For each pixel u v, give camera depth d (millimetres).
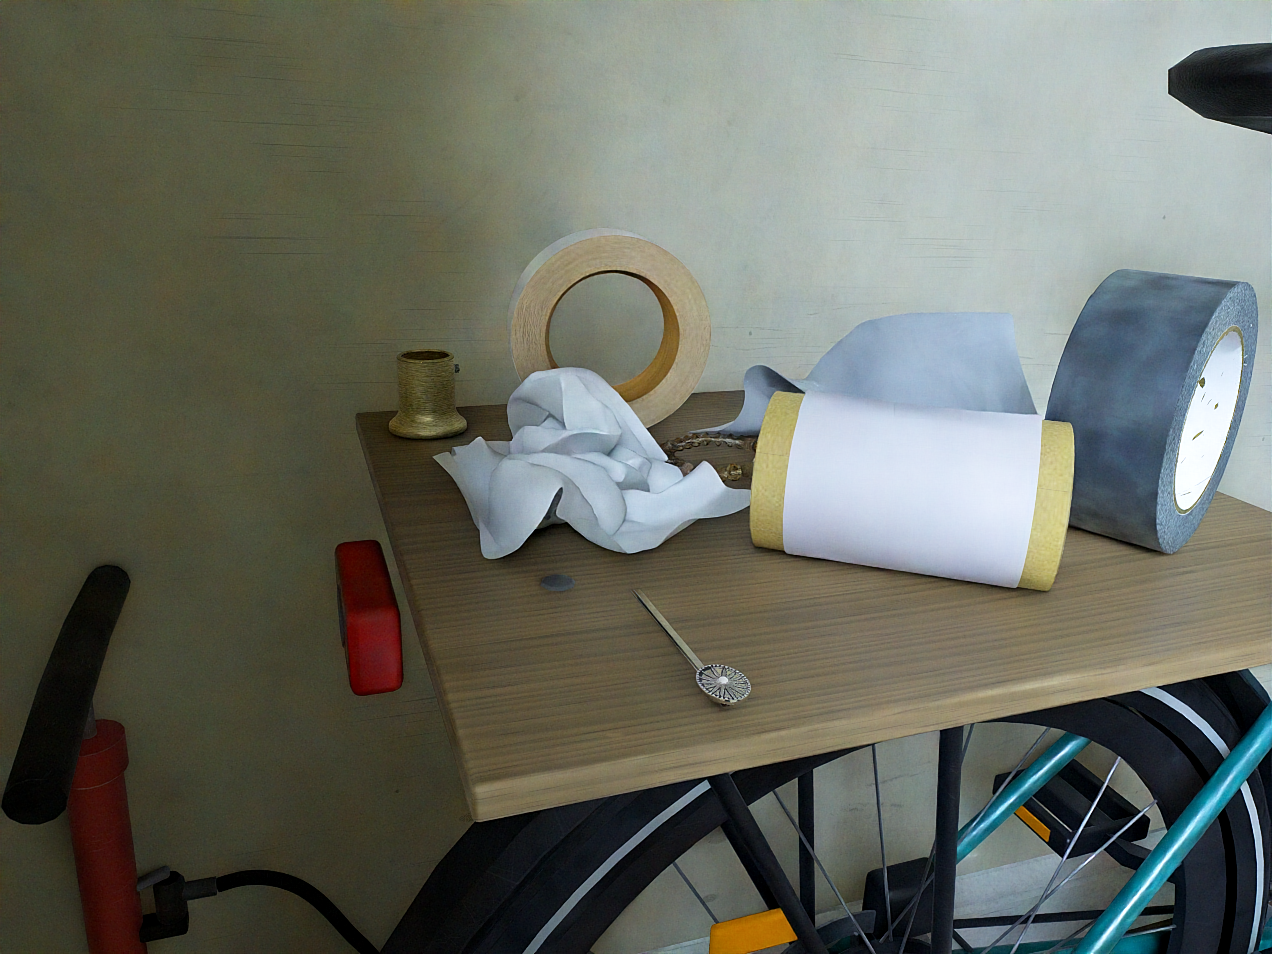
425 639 338
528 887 497
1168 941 807
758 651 335
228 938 830
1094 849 834
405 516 441
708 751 284
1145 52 863
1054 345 931
